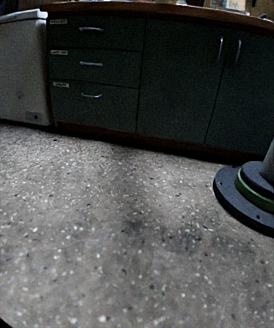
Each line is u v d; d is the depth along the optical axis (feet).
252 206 2.588
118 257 1.885
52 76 3.760
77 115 4.085
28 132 4.413
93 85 3.694
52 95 3.970
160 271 1.794
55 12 3.184
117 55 3.335
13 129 4.493
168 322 1.384
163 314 1.439
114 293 1.559
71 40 3.343
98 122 4.065
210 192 3.047
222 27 2.791
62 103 4.016
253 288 1.673
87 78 3.648
